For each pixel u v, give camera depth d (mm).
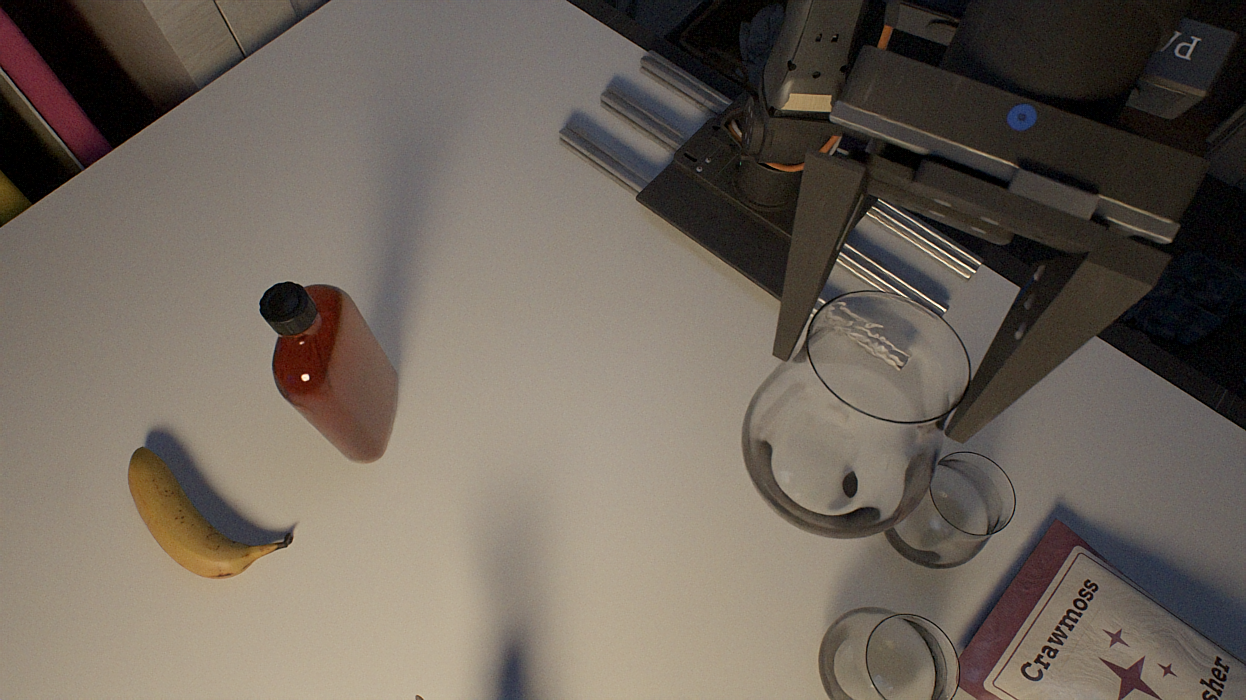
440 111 835
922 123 225
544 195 790
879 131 230
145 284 734
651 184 767
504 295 738
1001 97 218
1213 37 279
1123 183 210
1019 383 255
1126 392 710
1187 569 641
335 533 638
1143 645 561
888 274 737
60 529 634
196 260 747
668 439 680
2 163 1295
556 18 899
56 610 607
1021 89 220
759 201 739
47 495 646
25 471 654
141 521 638
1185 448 688
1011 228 232
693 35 1825
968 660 586
